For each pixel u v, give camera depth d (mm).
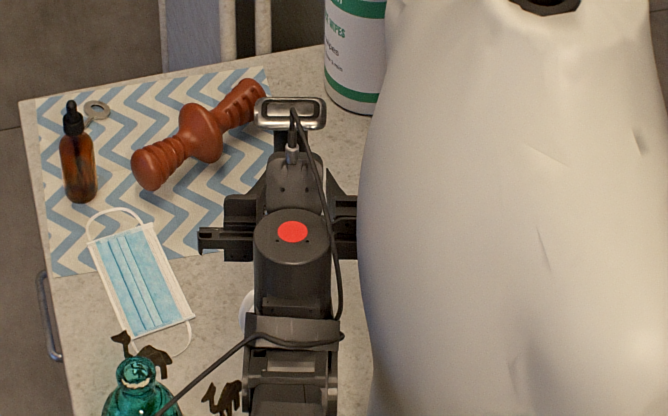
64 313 1417
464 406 959
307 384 1042
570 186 859
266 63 1705
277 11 2144
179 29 2227
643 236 847
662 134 897
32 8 3333
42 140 1600
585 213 854
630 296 833
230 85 1673
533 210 869
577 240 854
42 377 2543
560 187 861
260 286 1095
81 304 1426
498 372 922
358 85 1611
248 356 1093
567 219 858
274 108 1343
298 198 1136
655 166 870
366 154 1038
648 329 826
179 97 1656
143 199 1535
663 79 3183
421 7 1011
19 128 3025
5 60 3191
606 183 855
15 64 3181
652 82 907
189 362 1376
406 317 975
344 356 1385
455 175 911
